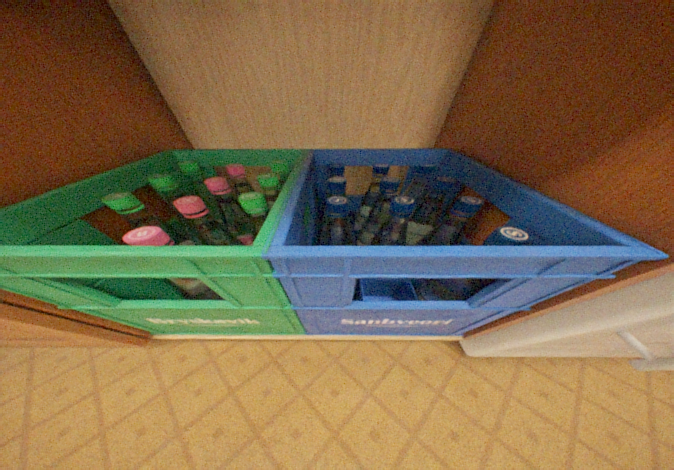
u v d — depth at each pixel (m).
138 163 0.341
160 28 0.334
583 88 0.198
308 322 0.310
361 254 0.147
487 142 0.322
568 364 0.437
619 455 0.328
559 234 0.202
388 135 0.475
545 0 0.234
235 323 0.318
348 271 0.166
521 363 0.439
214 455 0.330
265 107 0.428
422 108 0.428
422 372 0.426
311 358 0.449
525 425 0.358
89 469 0.319
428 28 0.332
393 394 0.395
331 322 0.310
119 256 0.148
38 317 0.245
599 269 0.165
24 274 0.176
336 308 0.247
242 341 0.481
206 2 0.311
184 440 0.344
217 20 0.326
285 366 0.436
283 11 0.318
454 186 0.378
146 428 0.357
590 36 0.193
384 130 0.465
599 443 0.339
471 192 0.359
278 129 0.465
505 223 0.266
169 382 0.413
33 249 0.153
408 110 0.431
